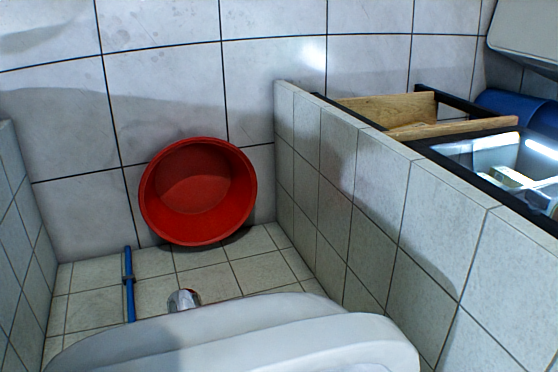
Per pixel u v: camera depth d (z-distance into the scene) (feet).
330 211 2.797
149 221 3.301
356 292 2.605
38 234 3.109
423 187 1.744
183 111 3.329
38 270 2.911
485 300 1.449
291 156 3.368
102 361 1.146
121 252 3.728
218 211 3.782
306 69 3.531
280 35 3.306
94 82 2.962
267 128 3.670
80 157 3.189
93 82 2.959
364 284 2.474
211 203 3.812
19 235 2.637
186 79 3.214
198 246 3.800
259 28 3.218
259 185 3.919
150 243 3.796
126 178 3.419
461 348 1.625
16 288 2.373
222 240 3.884
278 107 3.456
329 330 1.187
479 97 4.333
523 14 3.514
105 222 3.532
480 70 4.223
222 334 1.244
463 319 1.594
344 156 2.442
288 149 3.408
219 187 3.763
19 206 2.744
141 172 3.444
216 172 3.682
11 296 2.258
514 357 1.320
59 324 2.845
